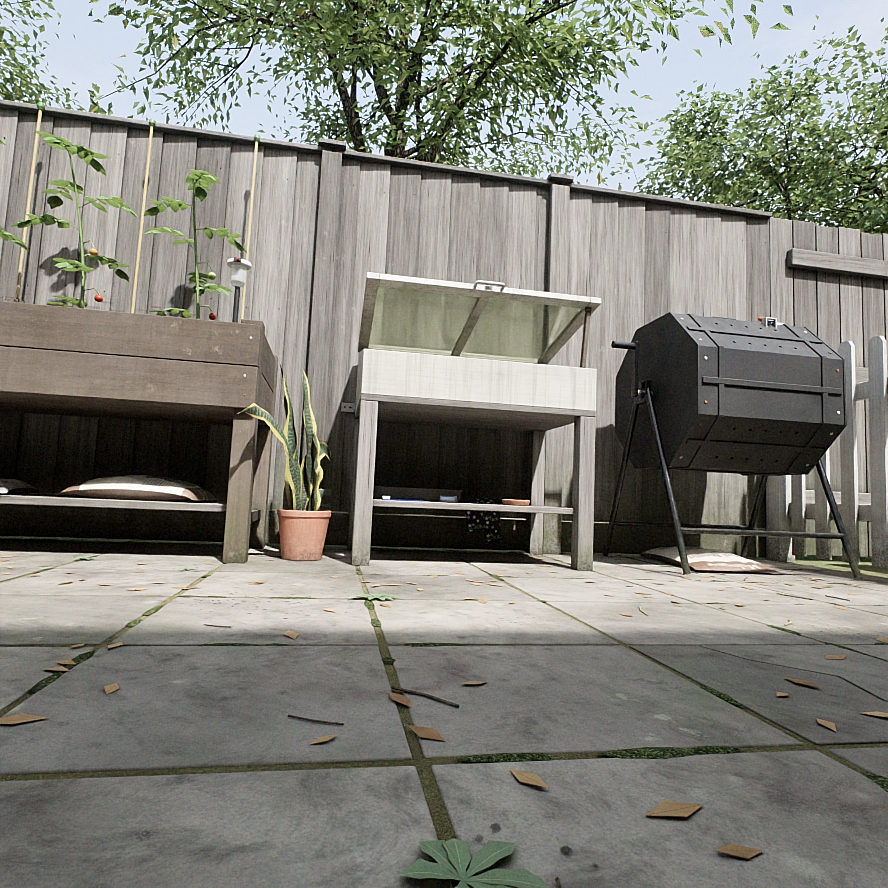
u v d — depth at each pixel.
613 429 2.750
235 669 0.757
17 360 1.728
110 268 2.307
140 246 2.309
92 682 0.685
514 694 0.710
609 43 4.384
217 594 1.278
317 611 1.147
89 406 1.972
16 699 0.627
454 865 0.369
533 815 0.439
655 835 0.420
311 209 2.581
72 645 0.824
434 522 2.561
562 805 0.456
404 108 4.736
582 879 0.367
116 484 1.902
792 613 1.365
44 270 2.366
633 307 2.828
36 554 1.813
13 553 1.812
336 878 0.358
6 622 0.949
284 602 1.223
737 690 0.764
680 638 1.053
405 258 2.641
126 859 0.367
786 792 0.493
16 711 0.590
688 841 0.414
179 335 1.817
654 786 0.493
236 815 0.422
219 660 0.793
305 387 2.173
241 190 2.535
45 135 2.039
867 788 0.507
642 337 2.420
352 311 2.583
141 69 3.994
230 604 1.175
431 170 2.701
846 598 1.647
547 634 1.035
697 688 0.764
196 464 2.403
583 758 0.546
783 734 0.620
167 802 0.435
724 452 2.161
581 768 0.521
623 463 2.426
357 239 2.614
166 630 0.942
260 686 0.696
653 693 0.736
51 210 2.390
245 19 4.526
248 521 1.845
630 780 0.502
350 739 0.559
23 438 2.301
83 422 2.340
